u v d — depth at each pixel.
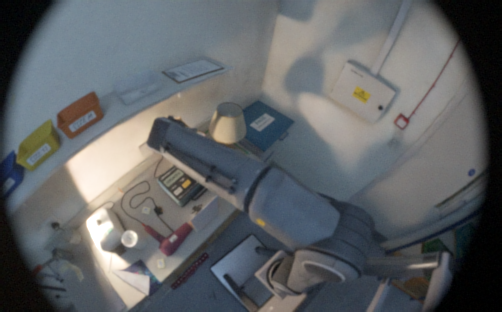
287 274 0.455
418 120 0.780
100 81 0.470
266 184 0.203
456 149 0.604
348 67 0.891
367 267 0.401
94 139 0.388
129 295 0.506
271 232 0.212
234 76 1.161
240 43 0.975
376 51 0.764
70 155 0.333
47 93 0.302
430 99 0.647
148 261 0.638
